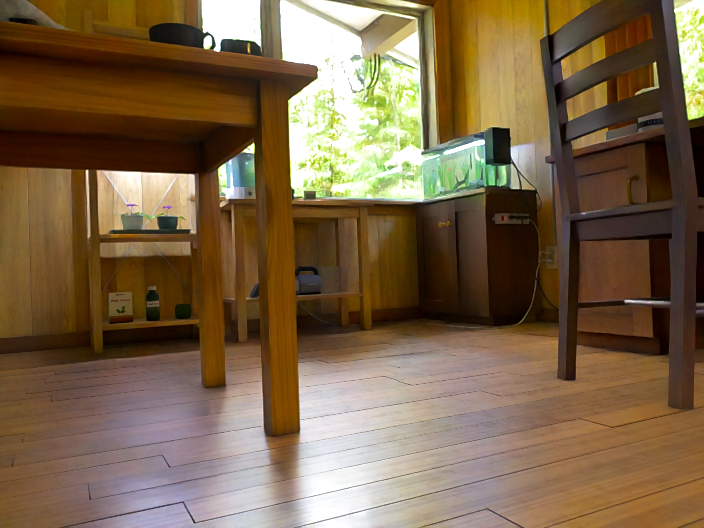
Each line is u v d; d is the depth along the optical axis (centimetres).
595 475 88.2
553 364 184.4
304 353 230.5
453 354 212.9
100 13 288.6
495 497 81.3
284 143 117.7
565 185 160.6
